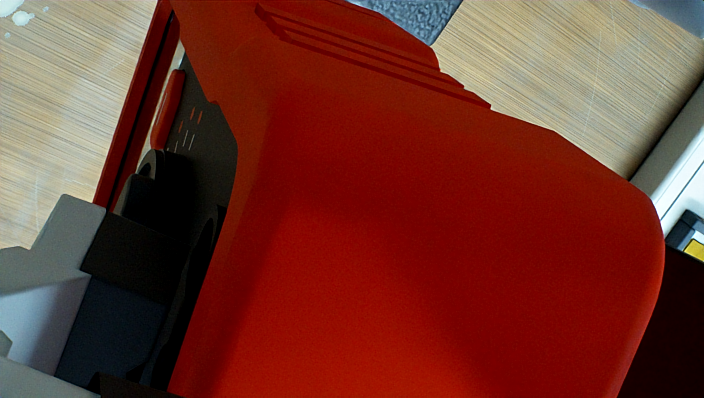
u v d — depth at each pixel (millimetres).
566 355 122
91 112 395
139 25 388
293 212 113
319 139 114
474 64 460
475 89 466
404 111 123
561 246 120
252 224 114
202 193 152
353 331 117
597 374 123
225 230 120
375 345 118
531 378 122
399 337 118
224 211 135
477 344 120
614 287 121
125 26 386
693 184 528
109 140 403
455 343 119
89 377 130
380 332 118
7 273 118
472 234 117
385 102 124
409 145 118
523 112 484
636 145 524
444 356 120
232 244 116
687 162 519
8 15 365
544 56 475
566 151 137
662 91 516
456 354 120
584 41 481
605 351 123
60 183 402
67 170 401
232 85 139
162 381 143
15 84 377
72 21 376
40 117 387
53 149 395
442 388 120
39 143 391
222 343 115
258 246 114
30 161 393
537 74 478
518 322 120
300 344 116
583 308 121
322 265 115
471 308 119
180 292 147
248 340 115
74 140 397
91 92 391
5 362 93
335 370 118
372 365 118
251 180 116
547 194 121
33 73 378
